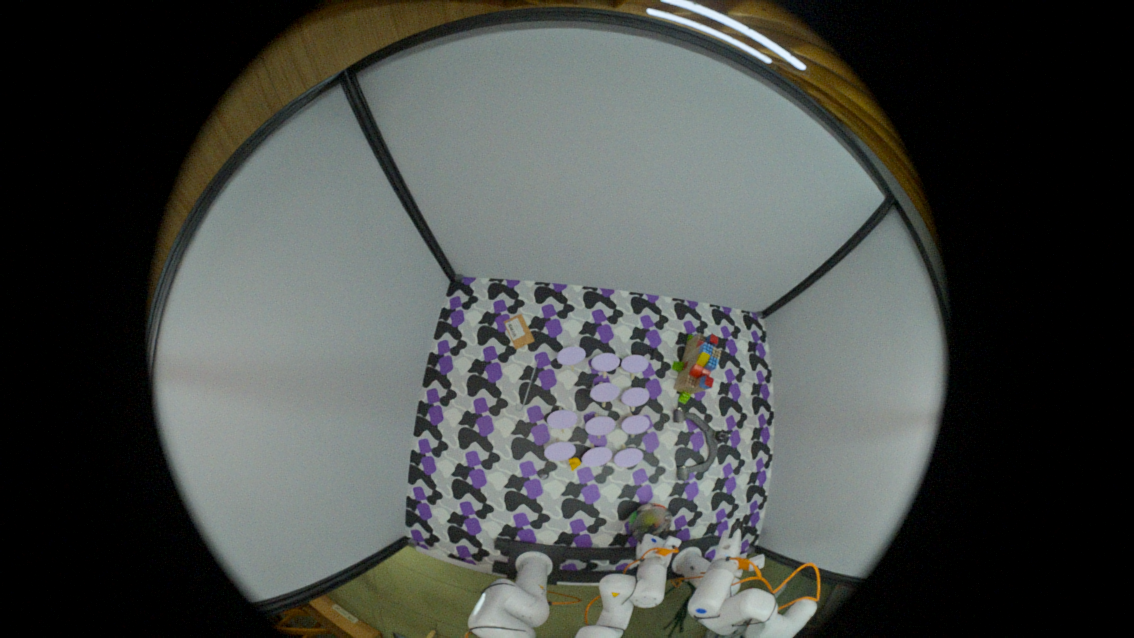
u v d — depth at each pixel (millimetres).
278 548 136
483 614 266
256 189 155
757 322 944
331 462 400
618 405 847
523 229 748
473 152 486
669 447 780
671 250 730
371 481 544
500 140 454
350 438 486
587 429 770
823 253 478
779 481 610
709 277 812
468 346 942
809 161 257
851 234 336
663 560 381
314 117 201
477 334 958
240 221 145
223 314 145
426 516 698
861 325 347
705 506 677
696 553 544
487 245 840
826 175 252
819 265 535
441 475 763
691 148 390
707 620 173
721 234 604
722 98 248
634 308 981
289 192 235
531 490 747
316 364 388
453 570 1233
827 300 523
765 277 715
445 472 768
